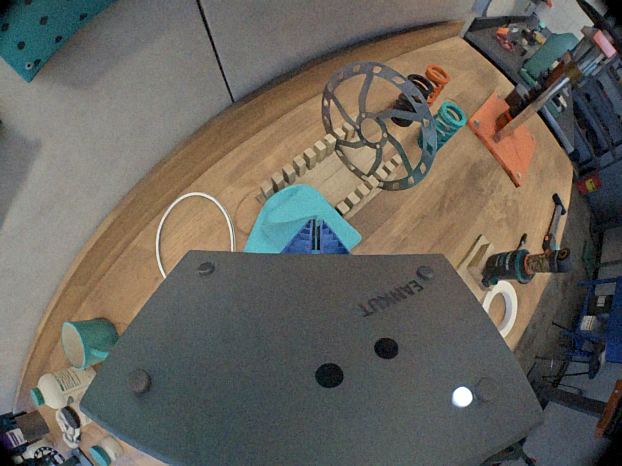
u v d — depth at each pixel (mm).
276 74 300
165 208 339
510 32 626
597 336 580
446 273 68
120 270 314
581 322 865
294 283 68
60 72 77
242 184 349
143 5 92
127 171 239
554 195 354
